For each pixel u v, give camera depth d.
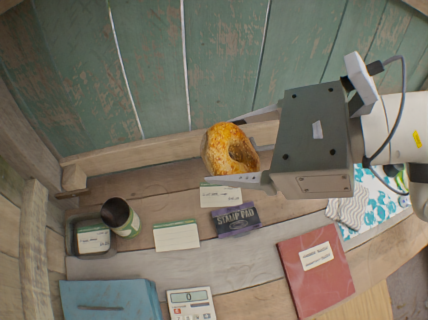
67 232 0.514
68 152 0.515
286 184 0.228
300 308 0.462
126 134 0.526
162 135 0.565
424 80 0.544
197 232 0.576
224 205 0.624
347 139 0.192
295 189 0.231
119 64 0.363
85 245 0.535
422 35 0.361
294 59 0.441
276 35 0.381
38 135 0.427
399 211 0.610
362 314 0.565
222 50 0.395
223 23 0.343
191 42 0.366
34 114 0.374
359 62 0.148
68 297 0.379
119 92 0.417
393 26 0.351
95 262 0.518
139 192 0.635
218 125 0.323
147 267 0.527
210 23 0.339
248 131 0.593
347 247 0.559
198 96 0.485
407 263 1.330
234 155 0.338
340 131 0.201
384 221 0.596
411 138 0.153
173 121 0.533
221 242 0.572
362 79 0.147
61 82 0.345
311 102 0.246
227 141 0.319
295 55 0.431
